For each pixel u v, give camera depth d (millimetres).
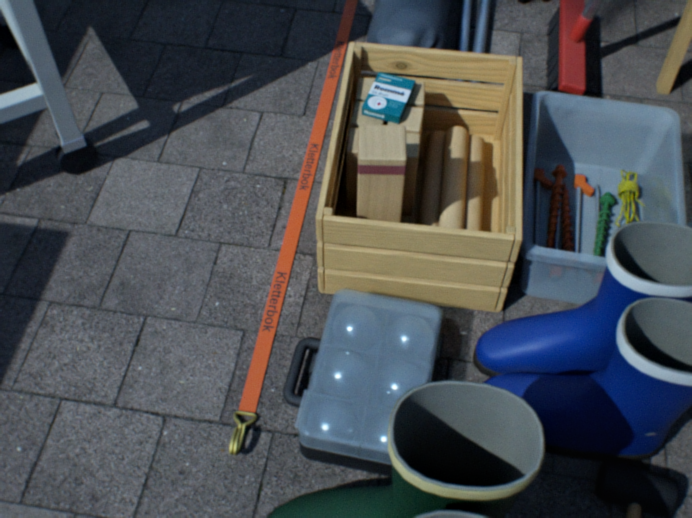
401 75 1596
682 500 1164
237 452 1182
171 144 1563
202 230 1442
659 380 974
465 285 1302
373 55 1448
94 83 1661
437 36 1595
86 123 1594
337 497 1068
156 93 1646
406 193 1401
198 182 1507
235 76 1677
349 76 1400
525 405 843
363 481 1177
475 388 859
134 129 1585
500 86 1476
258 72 1685
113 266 1394
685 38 1552
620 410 1074
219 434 1217
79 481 1173
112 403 1244
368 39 1622
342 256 1272
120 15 1788
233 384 1266
